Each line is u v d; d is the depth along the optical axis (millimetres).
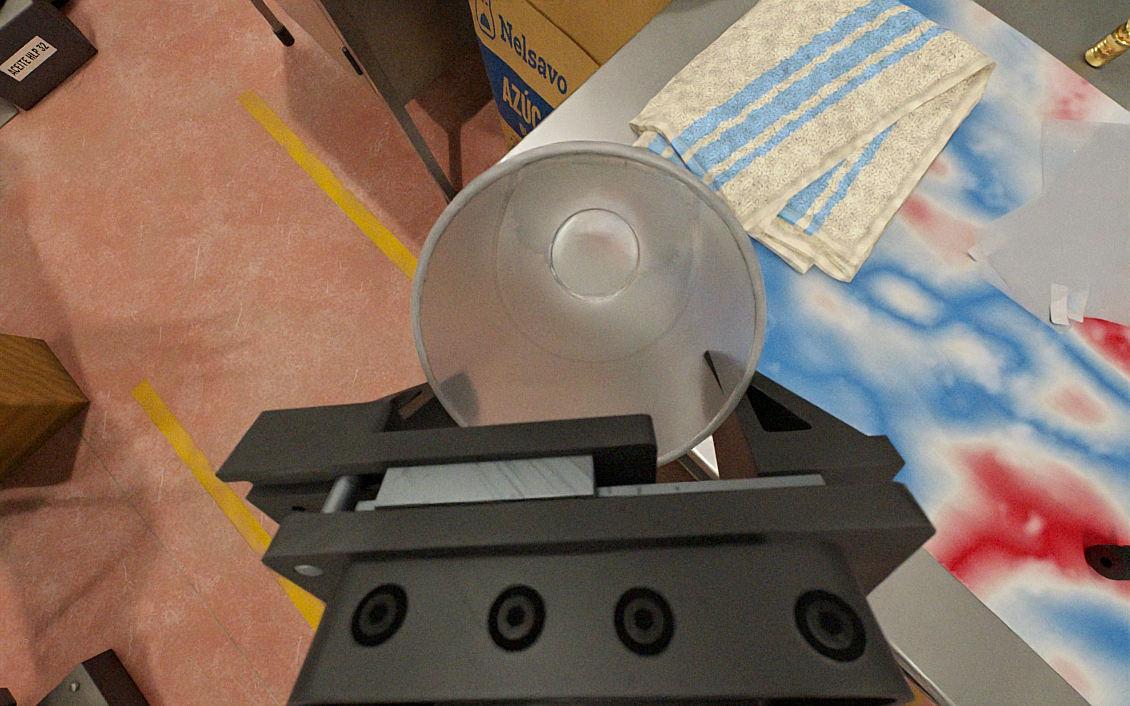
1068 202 294
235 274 1260
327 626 60
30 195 1343
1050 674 256
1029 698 255
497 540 62
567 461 74
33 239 1319
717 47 307
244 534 1146
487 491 72
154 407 1214
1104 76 308
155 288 1269
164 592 1137
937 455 276
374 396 1181
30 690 1120
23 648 1137
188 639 1115
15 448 1164
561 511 64
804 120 281
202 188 1309
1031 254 292
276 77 1352
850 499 60
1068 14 317
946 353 285
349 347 1206
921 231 298
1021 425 276
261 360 1216
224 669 1099
